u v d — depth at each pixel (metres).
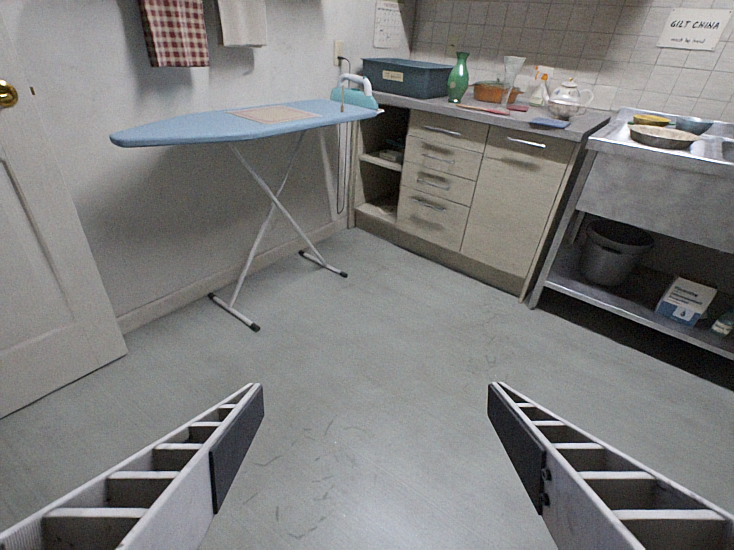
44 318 1.291
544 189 1.778
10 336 1.234
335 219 2.582
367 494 1.184
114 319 1.482
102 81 1.279
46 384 1.378
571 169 1.675
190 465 0.084
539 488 0.091
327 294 2.040
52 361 1.363
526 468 0.099
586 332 1.922
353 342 1.746
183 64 1.355
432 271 2.308
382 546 1.069
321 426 1.372
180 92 1.486
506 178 1.867
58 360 1.378
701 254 1.979
